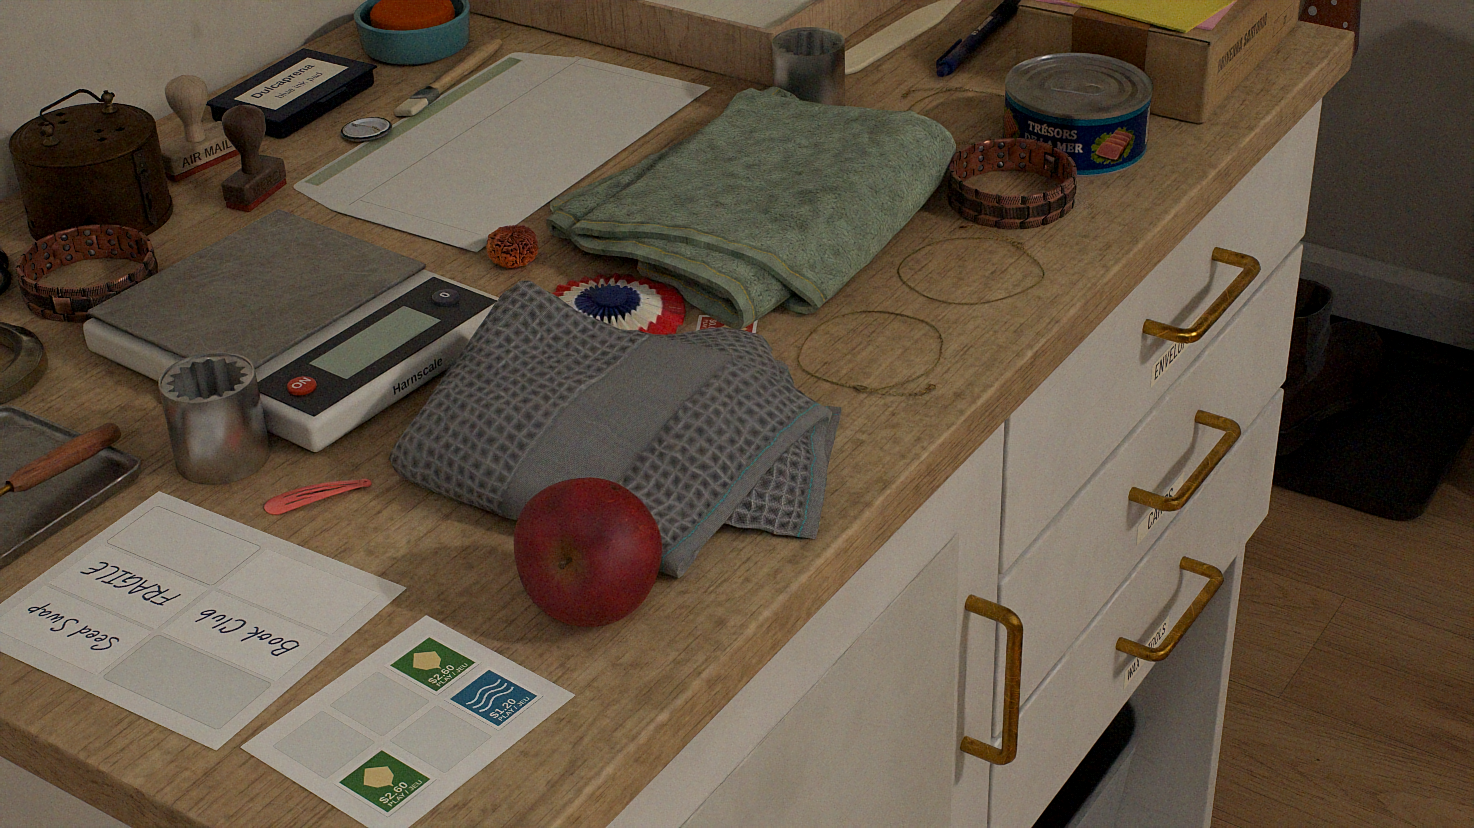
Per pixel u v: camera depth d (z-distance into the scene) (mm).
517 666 863
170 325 1050
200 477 978
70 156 1150
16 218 1210
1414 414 2519
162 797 807
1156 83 1260
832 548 925
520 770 812
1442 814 1968
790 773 979
